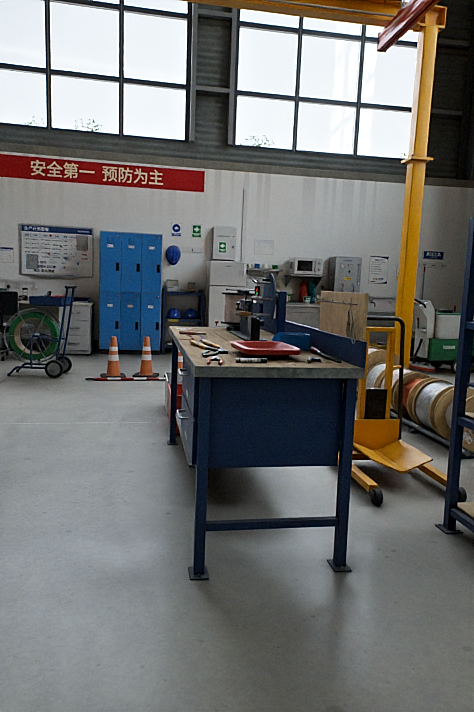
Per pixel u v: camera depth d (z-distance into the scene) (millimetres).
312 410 2119
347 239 9148
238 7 5602
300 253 9037
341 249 9151
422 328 7648
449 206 9390
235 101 9190
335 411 2137
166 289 8611
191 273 8766
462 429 2507
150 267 8144
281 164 9479
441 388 4038
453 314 7523
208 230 8730
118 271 8071
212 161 8606
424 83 5905
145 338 6341
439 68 9754
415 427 4304
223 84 9146
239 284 8268
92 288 8528
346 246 9160
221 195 8698
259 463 2108
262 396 2077
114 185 8396
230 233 8647
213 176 8641
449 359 7596
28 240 8266
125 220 8490
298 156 9529
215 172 8639
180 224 8639
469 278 2421
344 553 2168
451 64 9796
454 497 2543
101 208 8408
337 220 9078
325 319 2469
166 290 8610
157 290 8203
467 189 9408
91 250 8439
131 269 8100
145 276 8148
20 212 8217
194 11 8771
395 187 9182
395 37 5755
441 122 9907
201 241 8731
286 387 2089
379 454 3328
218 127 9235
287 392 2093
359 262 8848
